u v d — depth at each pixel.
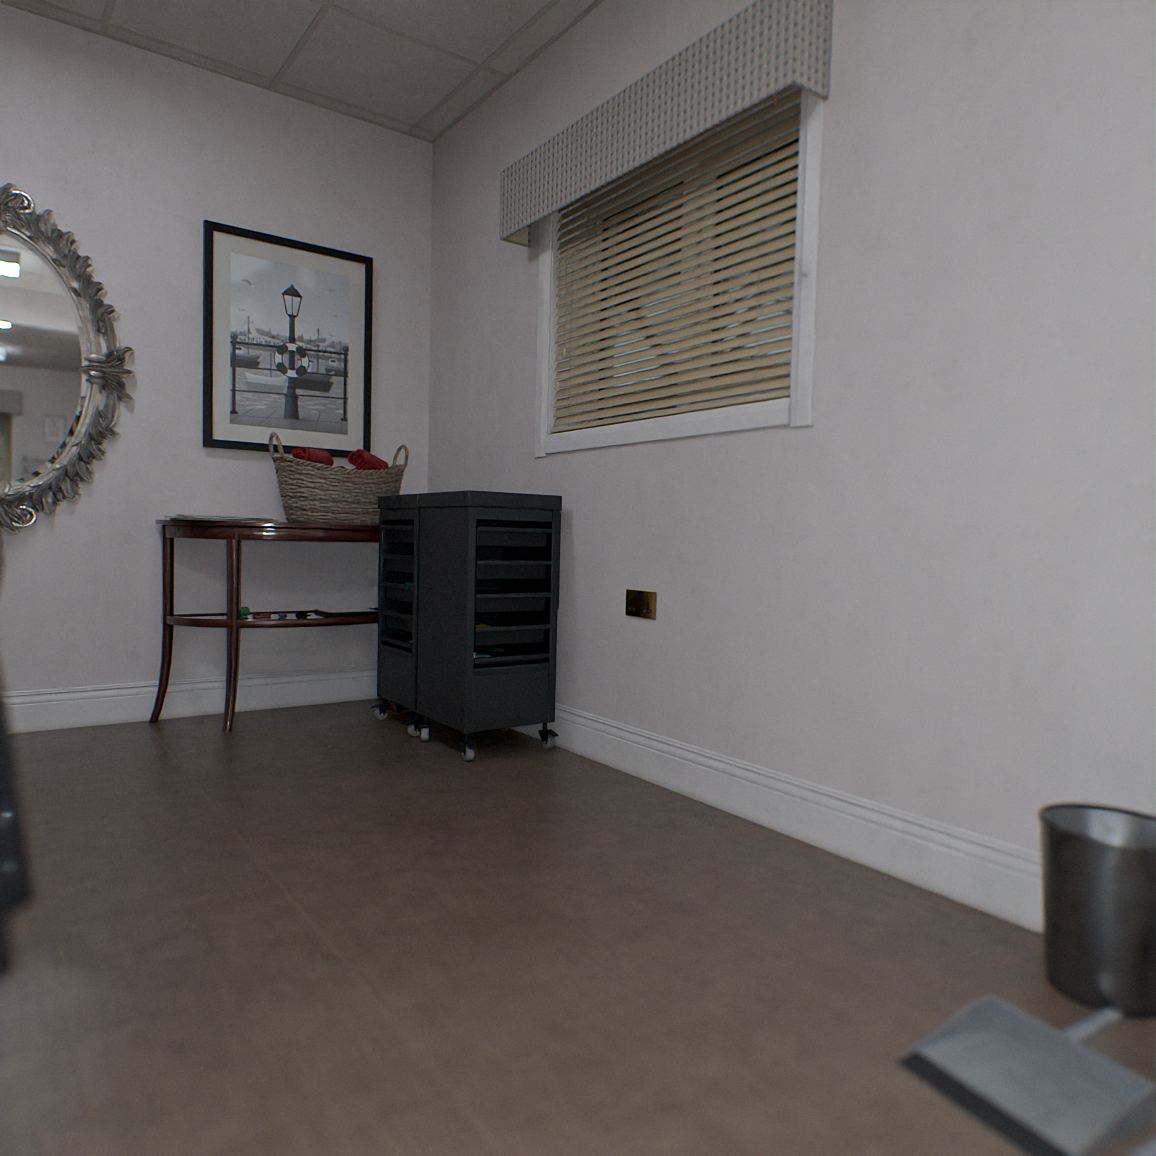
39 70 2.951
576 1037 1.261
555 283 3.055
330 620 3.274
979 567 1.756
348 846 2.003
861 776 1.995
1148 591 1.502
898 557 1.910
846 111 2.014
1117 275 1.539
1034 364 1.661
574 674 2.954
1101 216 1.560
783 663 2.186
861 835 1.976
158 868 1.846
